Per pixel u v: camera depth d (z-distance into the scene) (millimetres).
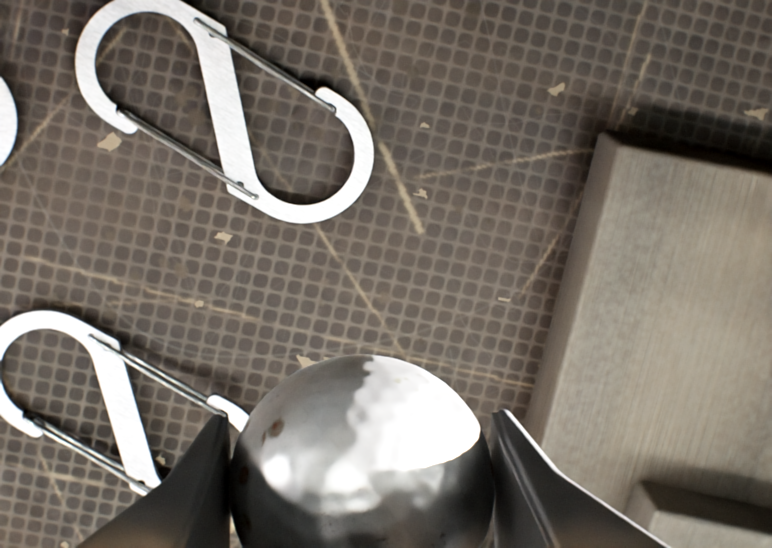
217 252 410
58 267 406
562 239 420
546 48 402
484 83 404
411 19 396
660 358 411
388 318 421
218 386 422
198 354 418
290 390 221
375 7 394
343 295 418
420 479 210
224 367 420
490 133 408
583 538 187
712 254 403
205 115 398
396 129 405
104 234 404
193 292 412
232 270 412
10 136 388
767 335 413
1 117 386
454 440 216
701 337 410
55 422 420
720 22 406
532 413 428
